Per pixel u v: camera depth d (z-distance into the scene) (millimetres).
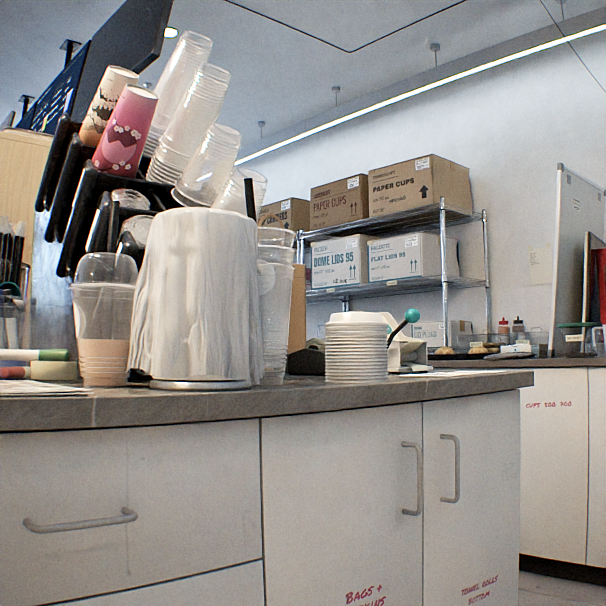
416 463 880
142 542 566
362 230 4033
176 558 590
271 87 4201
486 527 999
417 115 4085
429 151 3988
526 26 3334
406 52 3706
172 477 601
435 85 3603
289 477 711
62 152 1106
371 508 804
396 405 860
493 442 1032
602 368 2118
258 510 673
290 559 697
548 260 3309
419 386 869
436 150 3946
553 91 3346
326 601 729
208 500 628
